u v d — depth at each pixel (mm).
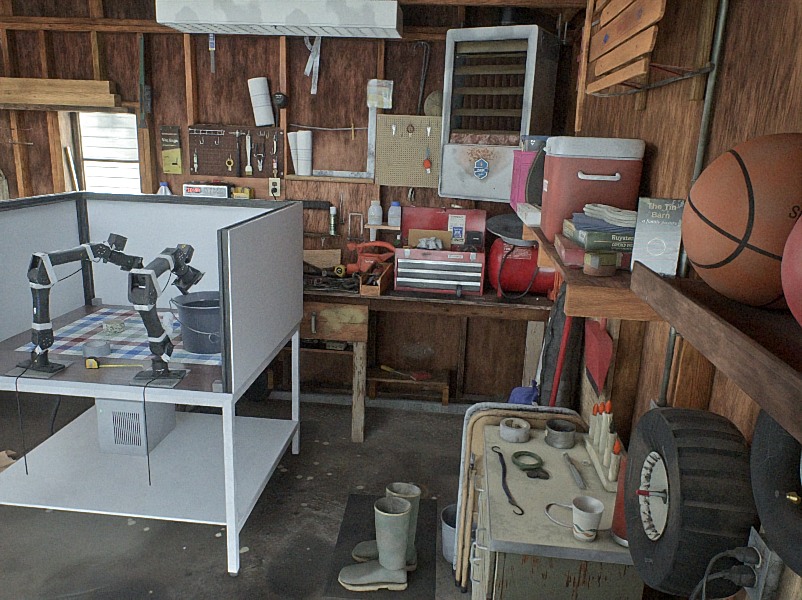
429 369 4339
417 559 2725
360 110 3957
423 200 4055
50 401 4199
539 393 2850
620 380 2255
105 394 2462
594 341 2221
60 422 3909
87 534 2850
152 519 2979
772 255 766
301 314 3401
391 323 4285
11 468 2940
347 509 3115
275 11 3116
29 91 3966
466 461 2366
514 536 1653
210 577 2608
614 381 2259
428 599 2526
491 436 2209
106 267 3477
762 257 774
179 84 4034
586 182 1884
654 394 2056
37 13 4016
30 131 4215
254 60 3948
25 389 2490
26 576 2571
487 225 3627
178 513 2648
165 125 4109
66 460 3030
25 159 4230
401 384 4389
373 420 4111
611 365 2235
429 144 3873
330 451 3687
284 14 3116
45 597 2461
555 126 3859
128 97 4089
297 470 3464
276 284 2882
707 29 1484
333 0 3076
